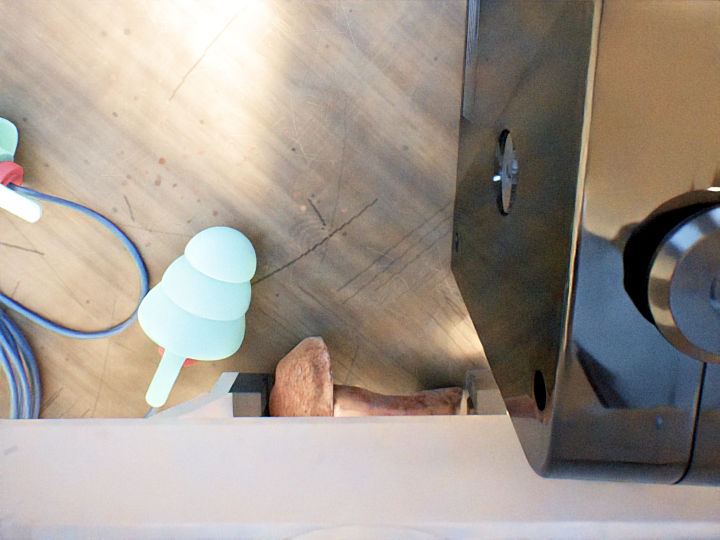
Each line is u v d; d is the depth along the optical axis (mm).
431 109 165
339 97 166
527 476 103
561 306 78
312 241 174
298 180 171
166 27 164
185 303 150
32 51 168
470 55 149
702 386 78
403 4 160
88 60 167
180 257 161
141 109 169
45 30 166
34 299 183
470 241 143
